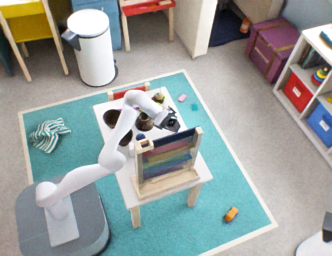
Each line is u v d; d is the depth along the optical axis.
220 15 3.388
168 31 3.222
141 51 3.025
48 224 1.715
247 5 3.342
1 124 2.457
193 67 2.926
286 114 2.642
